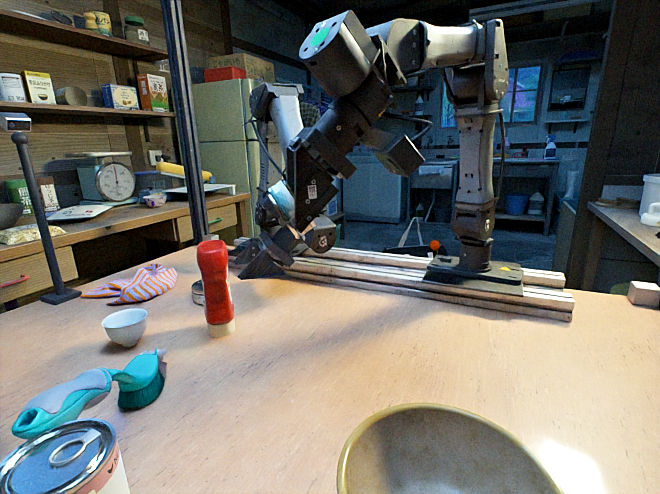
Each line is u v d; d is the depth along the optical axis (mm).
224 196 1859
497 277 713
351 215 4764
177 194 1791
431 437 356
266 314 710
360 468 320
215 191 2074
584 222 1905
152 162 2076
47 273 1107
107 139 1851
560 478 353
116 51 1789
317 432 418
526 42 3852
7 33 1441
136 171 2014
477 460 336
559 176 4071
